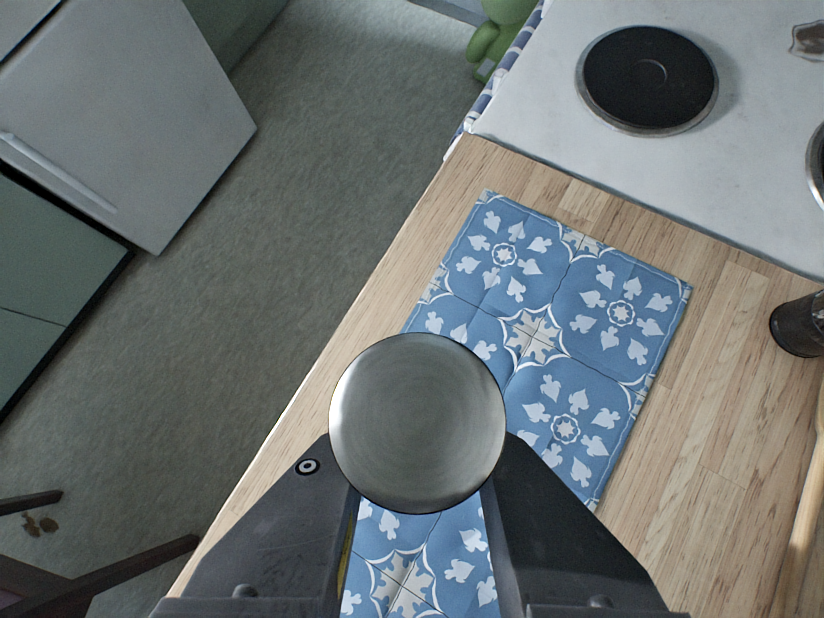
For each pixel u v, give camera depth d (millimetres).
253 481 379
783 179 437
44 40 881
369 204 1475
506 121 479
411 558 353
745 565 337
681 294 401
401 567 352
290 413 394
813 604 327
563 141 467
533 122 476
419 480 112
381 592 347
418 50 1653
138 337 1391
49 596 750
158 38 1081
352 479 115
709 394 375
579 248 421
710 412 371
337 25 1717
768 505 348
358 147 1544
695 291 402
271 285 1413
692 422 369
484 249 427
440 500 111
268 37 1723
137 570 959
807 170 436
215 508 1226
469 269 422
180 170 1333
